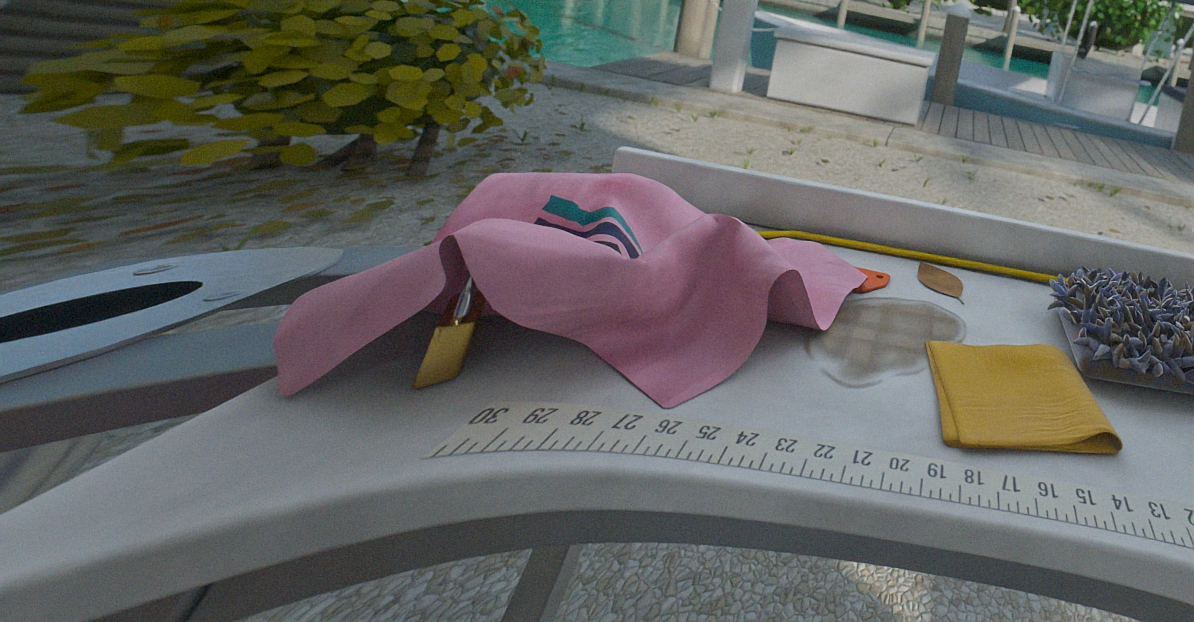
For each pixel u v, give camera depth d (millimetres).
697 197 775
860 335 592
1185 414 574
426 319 517
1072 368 590
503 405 441
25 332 555
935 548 441
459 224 535
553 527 431
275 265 577
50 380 497
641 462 409
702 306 533
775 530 437
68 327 561
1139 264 798
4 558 404
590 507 403
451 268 450
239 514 398
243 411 453
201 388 485
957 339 620
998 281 764
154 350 509
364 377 466
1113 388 592
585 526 432
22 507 424
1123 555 416
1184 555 424
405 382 460
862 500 410
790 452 436
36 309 553
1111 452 498
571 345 502
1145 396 589
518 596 763
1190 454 521
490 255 439
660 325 520
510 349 490
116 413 485
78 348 512
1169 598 449
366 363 477
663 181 773
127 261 602
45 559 399
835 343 571
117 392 484
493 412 436
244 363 489
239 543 396
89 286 569
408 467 406
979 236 789
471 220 537
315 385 464
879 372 544
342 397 453
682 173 773
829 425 469
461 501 399
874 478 428
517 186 563
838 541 439
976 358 583
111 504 416
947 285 726
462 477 399
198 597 425
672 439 429
